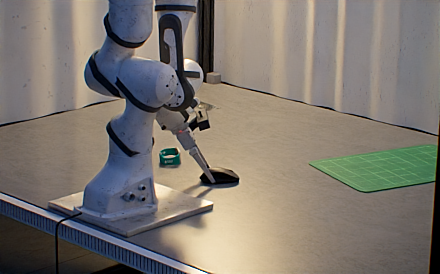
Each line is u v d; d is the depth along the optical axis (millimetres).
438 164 2285
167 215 3093
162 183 3382
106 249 2982
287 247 2939
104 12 4126
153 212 3113
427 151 3693
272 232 3033
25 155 3610
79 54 4073
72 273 4866
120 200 3079
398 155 3650
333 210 3192
